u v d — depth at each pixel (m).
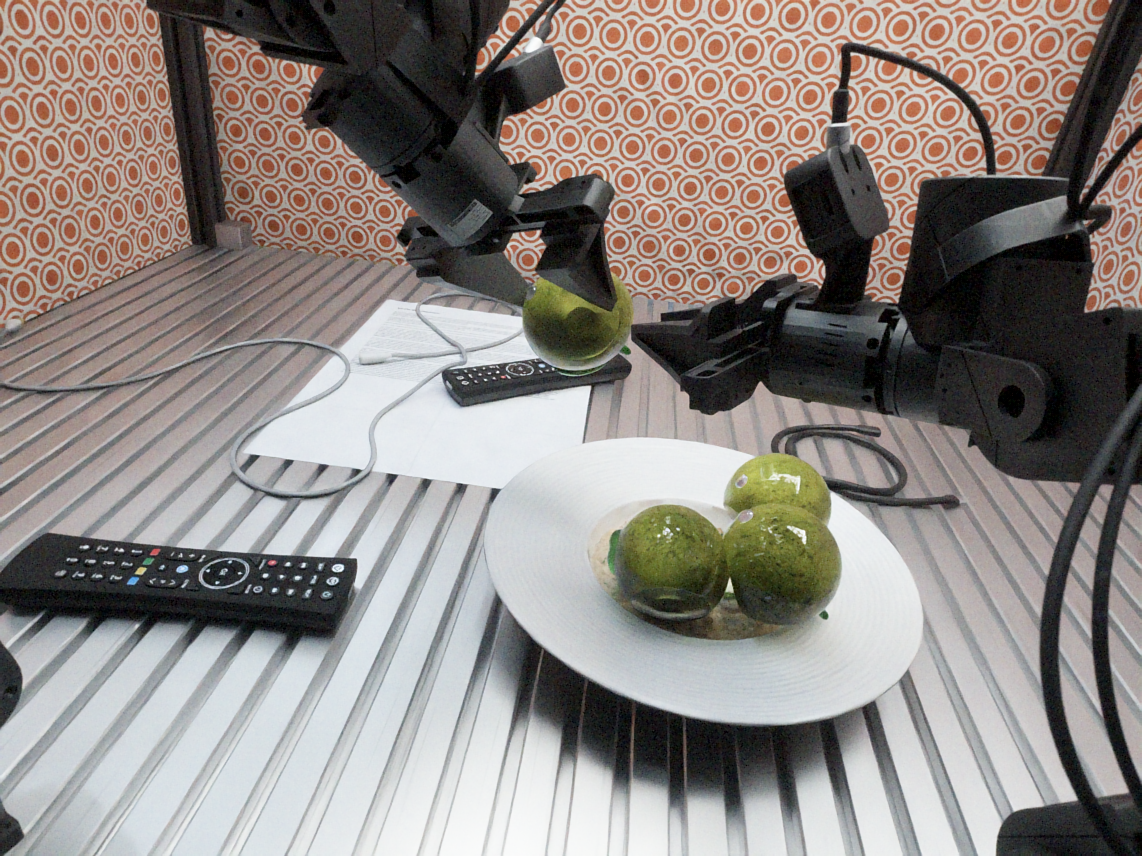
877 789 0.422
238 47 1.038
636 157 1.043
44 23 0.815
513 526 0.535
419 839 0.371
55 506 0.567
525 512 0.553
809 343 0.378
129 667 0.444
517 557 0.506
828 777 0.426
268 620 0.478
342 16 0.310
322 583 0.491
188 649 0.460
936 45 0.936
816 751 0.441
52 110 0.843
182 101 1.049
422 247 0.478
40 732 0.401
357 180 1.107
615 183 1.064
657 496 0.600
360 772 0.399
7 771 0.381
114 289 0.957
